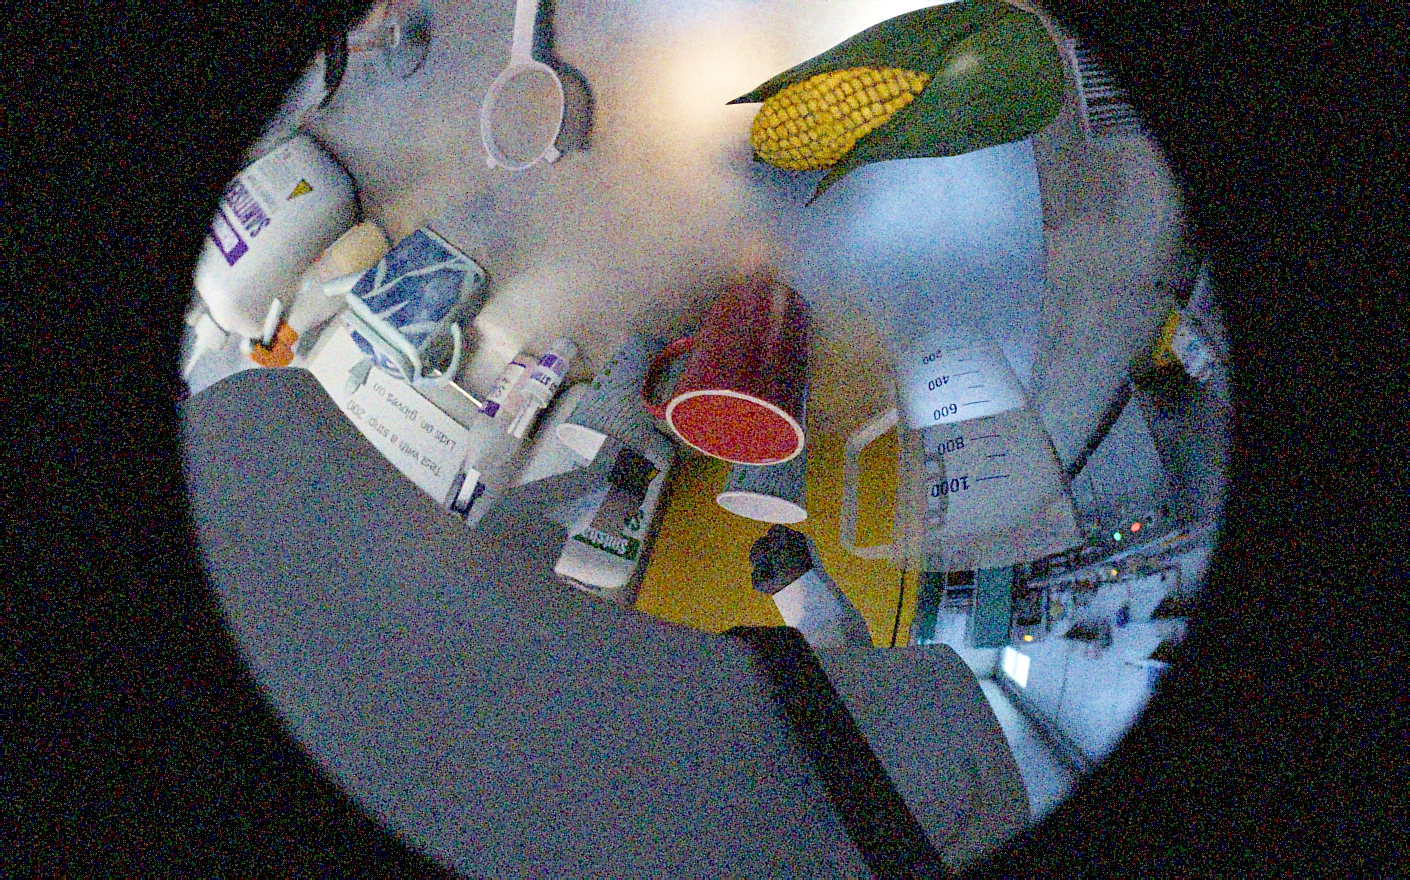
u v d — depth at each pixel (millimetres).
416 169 113
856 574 272
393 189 125
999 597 2104
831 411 275
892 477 308
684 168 125
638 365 235
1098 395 630
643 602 445
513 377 316
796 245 151
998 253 95
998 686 1970
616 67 73
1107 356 477
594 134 110
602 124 104
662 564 475
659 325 243
